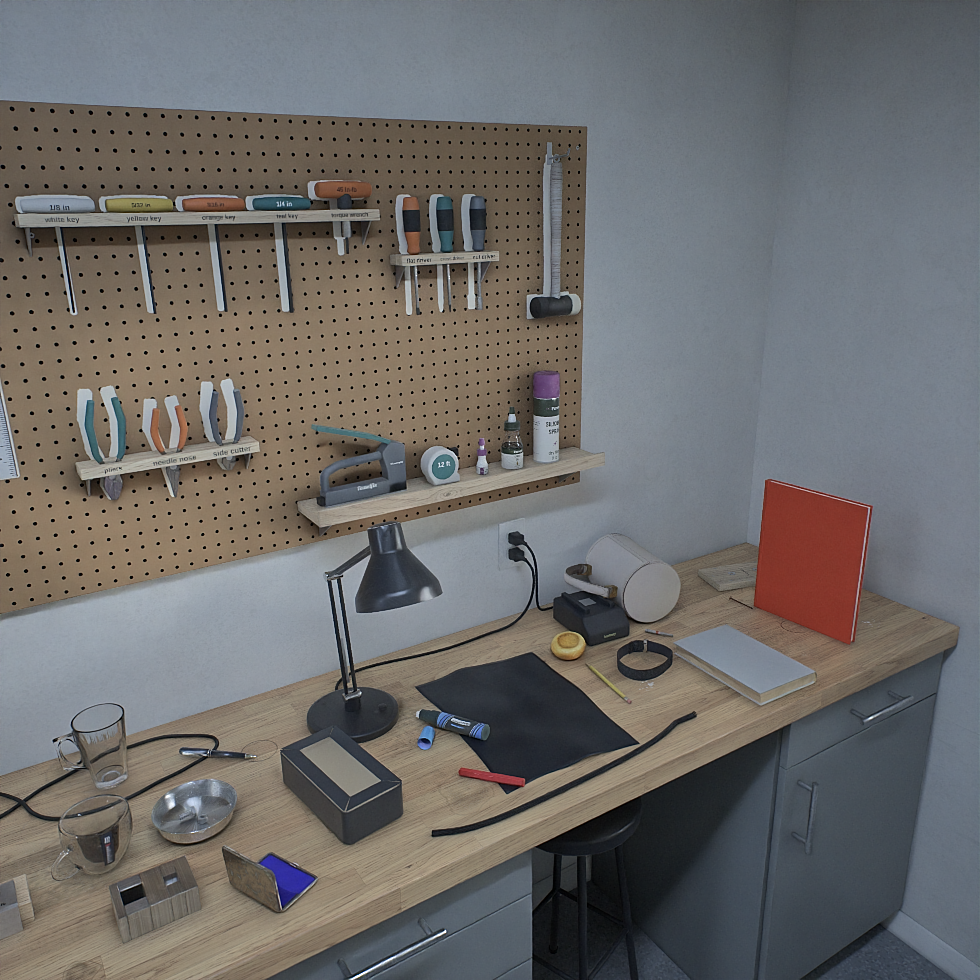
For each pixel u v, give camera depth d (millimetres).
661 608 1942
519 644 1867
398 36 1520
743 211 2083
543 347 1841
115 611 1518
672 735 1546
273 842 1304
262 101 1427
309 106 1470
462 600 1932
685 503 2249
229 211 1394
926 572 1987
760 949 1908
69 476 1398
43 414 1354
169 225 1380
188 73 1358
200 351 1457
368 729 1545
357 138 1506
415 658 1817
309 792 1352
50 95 1269
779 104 2054
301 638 1734
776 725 1628
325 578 1552
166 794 1361
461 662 1798
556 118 1736
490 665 1780
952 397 1860
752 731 1591
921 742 2022
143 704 1591
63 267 1315
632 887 2258
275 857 1270
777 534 1930
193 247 1407
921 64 1789
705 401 2188
